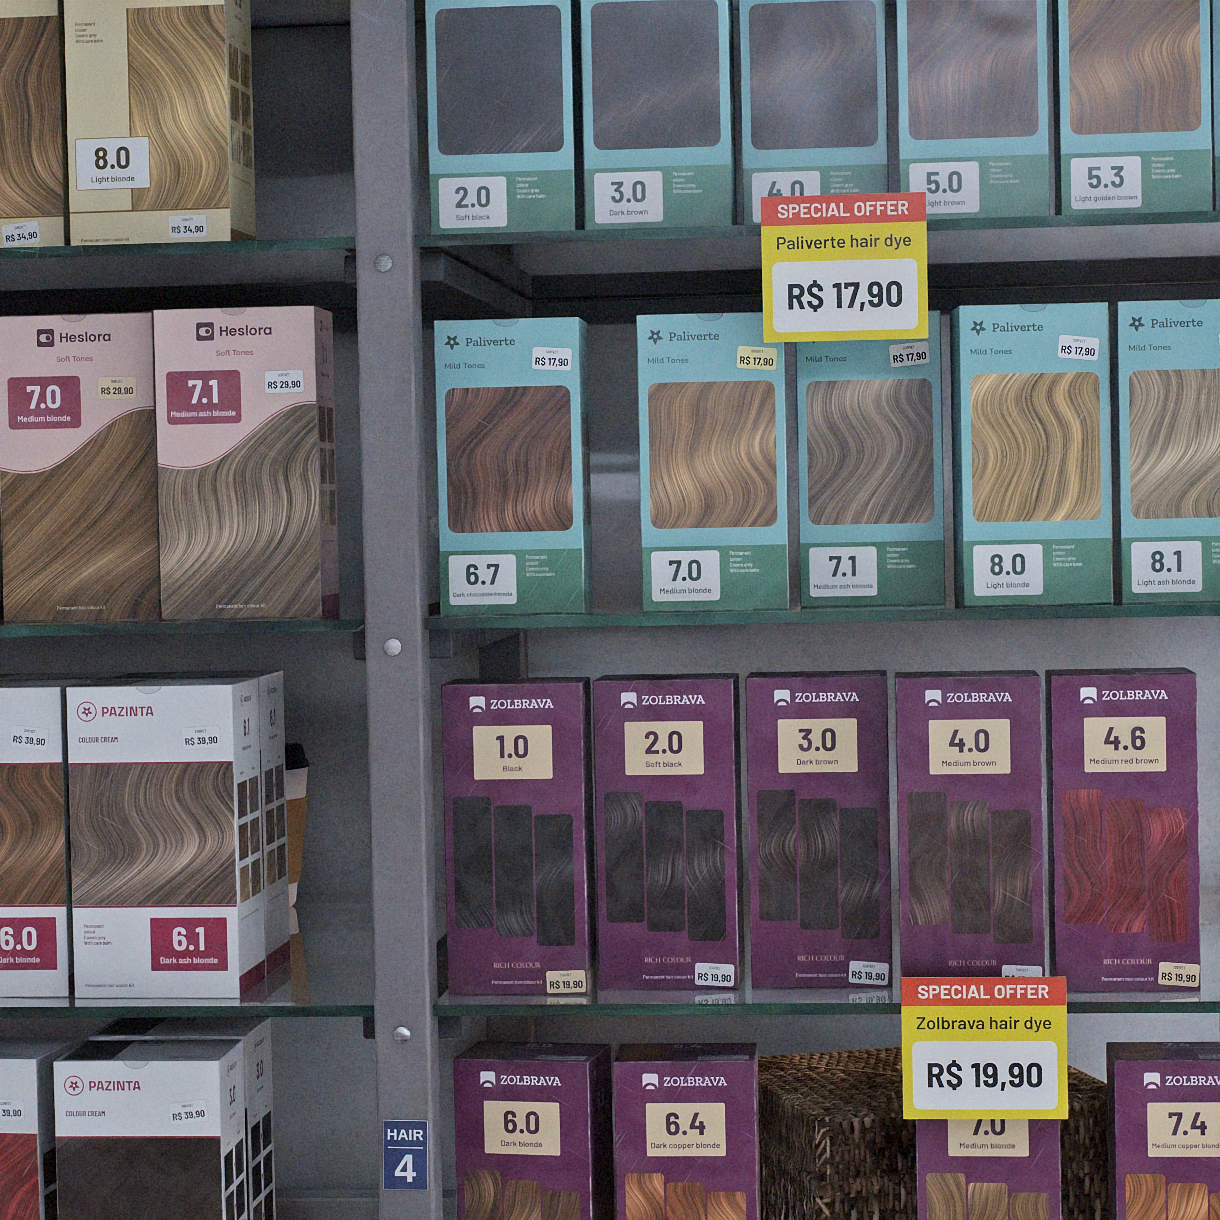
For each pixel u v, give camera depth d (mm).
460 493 1550
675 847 1559
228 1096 1591
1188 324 1508
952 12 1513
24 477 1590
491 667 1940
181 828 1566
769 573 1539
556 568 1547
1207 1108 1523
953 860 1528
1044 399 1517
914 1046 1506
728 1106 1549
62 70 1598
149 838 1568
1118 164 1508
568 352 1542
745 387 1535
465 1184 1572
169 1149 1573
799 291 1498
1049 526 1519
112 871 1571
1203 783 1935
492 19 1535
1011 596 1521
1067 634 1940
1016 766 1523
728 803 1555
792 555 1956
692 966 1560
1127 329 1510
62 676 1674
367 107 1511
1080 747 1521
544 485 1546
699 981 1560
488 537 1549
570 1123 1557
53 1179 1607
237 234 1588
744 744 1964
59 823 1578
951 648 1948
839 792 1552
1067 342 1515
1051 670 1563
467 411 1548
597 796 1562
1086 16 1507
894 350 1553
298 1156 2004
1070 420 1517
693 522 1539
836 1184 1672
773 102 1544
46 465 1589
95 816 1571
